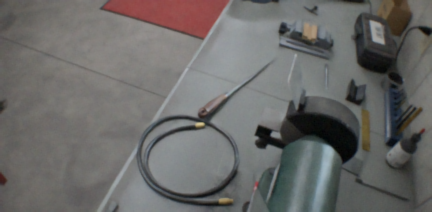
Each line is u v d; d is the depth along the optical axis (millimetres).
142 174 688
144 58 2240
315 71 985
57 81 2017
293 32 1045
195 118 804
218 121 817
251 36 1062
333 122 576
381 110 909
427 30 904
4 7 2503
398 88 936
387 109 887
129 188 673
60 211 1475
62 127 1794
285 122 645
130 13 2565
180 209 656
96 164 1671
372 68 1015
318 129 604
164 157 733
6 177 1542
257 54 1005
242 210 662
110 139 1783
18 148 1664
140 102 1981
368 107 910
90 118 1859
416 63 978
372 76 1006
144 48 2309
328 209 492
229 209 668
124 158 1716
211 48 999
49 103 1894
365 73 1011
